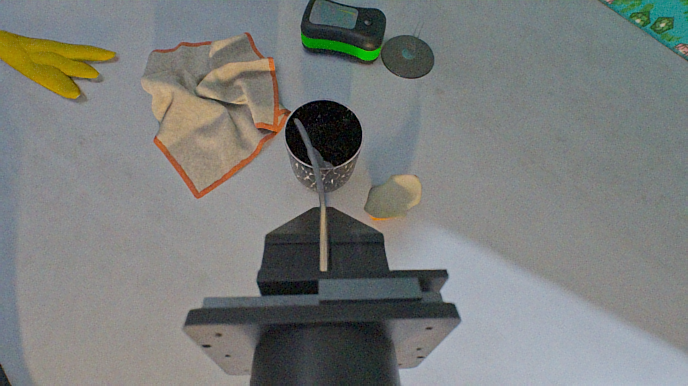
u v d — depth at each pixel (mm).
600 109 390
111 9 393
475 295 299
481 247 316
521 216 331
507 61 407
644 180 357
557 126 376
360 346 96
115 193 310
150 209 307
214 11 403
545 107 385
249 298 104
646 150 372
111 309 274
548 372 280
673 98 404
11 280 277
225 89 351
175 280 286
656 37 439
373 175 337
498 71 400
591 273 315
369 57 369
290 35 398
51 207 301
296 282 106
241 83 343
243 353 115
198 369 262
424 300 107
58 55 356
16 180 308
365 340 98
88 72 345
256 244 302
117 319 271
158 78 312
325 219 210
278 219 312
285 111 347
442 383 271
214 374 262
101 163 320
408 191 322
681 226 340
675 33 421
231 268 293
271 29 399
